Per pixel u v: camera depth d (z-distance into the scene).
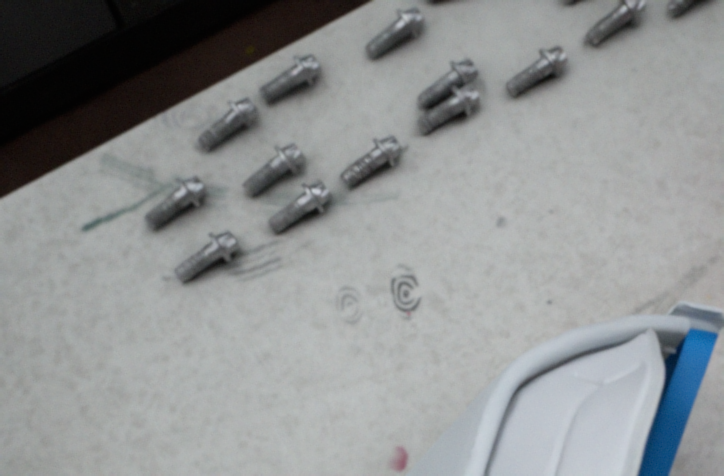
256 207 0.422
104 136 1.498
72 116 1.506
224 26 1.543
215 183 0.424
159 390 0.403
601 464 0.269
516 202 0.422
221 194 0.423
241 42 1.536
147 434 0.398
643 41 0.441
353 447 0.397
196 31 1.492
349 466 0.395
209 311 0.411
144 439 0.398
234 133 0.430
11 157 1.490
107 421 0.399
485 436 0.302
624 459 0.268
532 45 0.440
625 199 0.423
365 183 0.424
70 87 1.452
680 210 0.421
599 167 0.426
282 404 0.401
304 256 0.416
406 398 0.402
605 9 0.444
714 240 0.418
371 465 0.395
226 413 0.400
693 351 0.328
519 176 0.425
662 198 0.423
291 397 0.402
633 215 0.421
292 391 0.403
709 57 0.439
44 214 0.421
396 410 0.401
